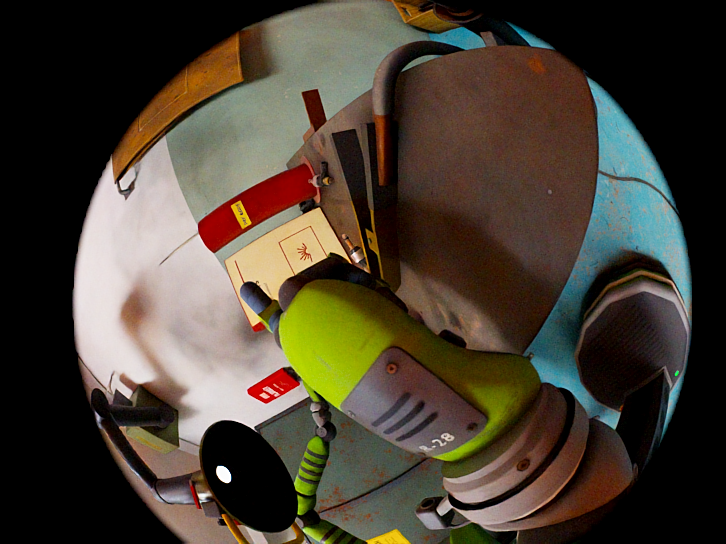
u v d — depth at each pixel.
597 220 0.341
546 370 0.919
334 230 0.356
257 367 0.818
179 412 0.575
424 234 0.139
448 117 0.060
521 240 0.073
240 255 0.299
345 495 0.692
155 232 0.268
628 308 0.221
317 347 0.056
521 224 0.068
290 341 0.062
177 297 0.427
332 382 0.056
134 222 0.174
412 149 0.094
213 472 0.145
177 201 0.285
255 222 0.279
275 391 0.925
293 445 0.940
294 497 0.257
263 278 0.312
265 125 0.329
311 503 0.344
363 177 0.151
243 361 0.750
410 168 0.107
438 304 0.177
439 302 0.174
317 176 0.225
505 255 0.087
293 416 1.094
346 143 0.124
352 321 0.056
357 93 0.387
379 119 0.077
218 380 0.699
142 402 0.294
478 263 0.108
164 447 0.308
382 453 0.866
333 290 0.061
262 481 0.264
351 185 0.150
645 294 0.143
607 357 0.328
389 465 0.808
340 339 0.054
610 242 0.321
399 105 0.073
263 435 0.991
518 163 0.051
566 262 0.056
